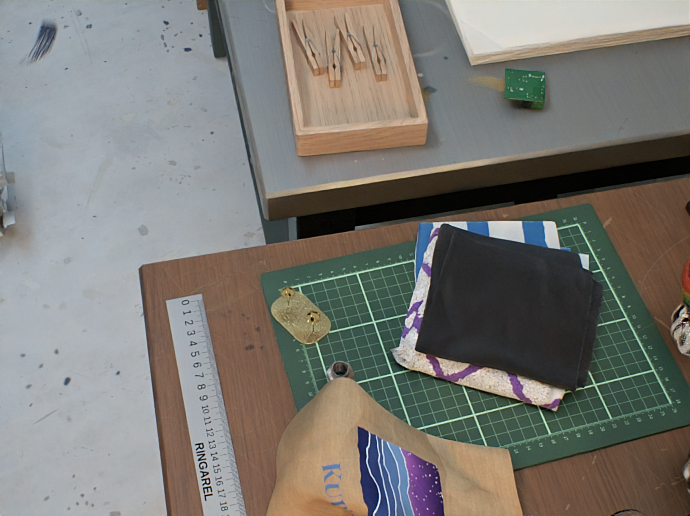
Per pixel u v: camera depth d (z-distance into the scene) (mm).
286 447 720
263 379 803
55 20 2301
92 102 2155
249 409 788
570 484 755
